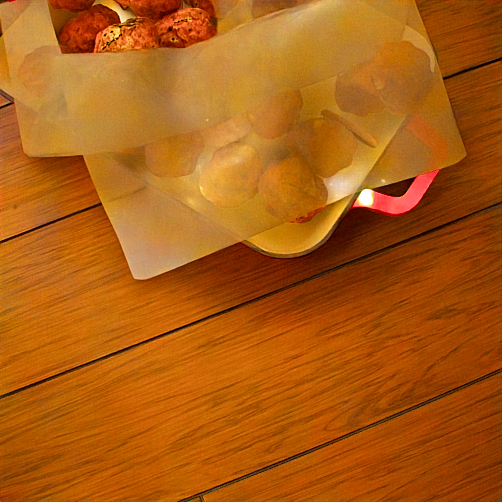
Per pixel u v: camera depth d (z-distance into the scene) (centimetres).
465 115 73.1
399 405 64.6
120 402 65.4
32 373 66.4
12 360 66.9
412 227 69.6
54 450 64.3
